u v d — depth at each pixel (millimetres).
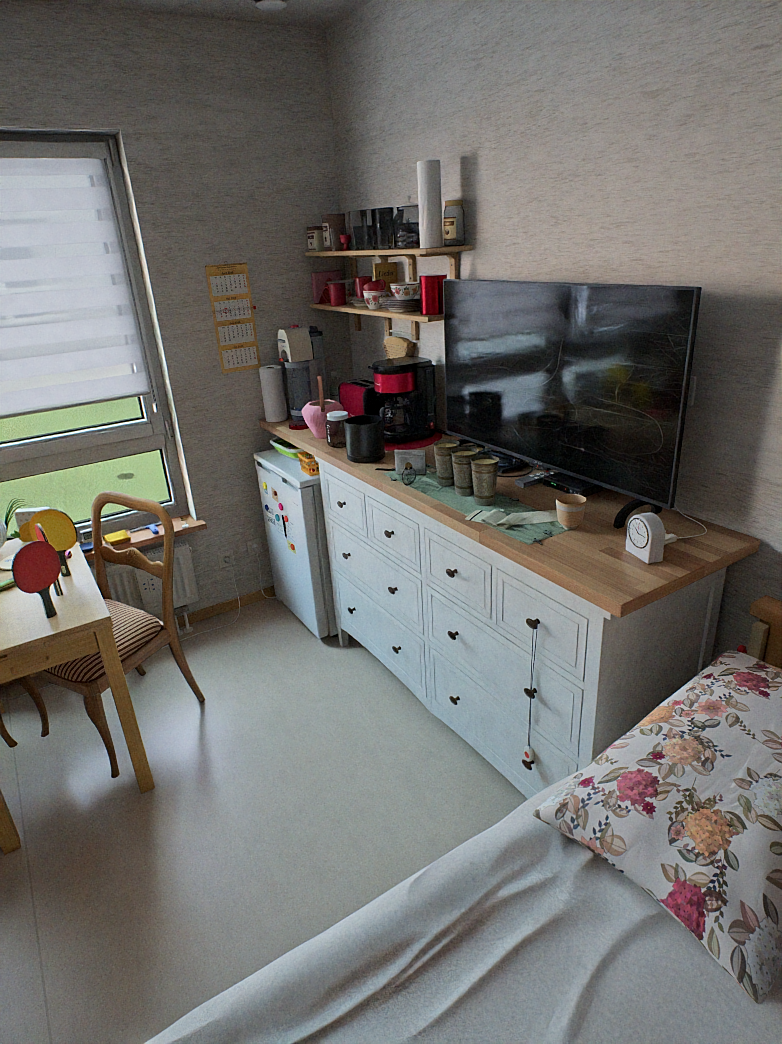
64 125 2462
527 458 2233
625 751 1289
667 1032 966
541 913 1141
